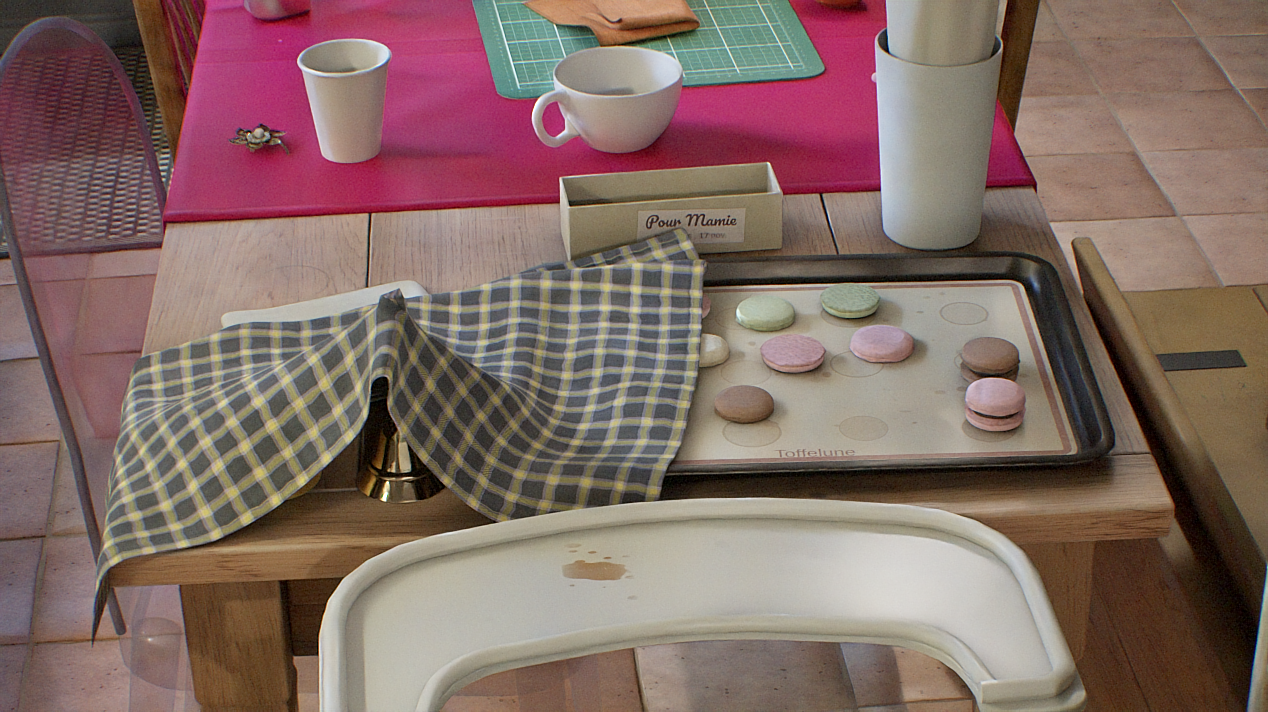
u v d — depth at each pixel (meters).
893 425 1.882
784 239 2.141
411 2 2.586
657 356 1.949
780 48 2.466
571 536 1.722
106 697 2.893
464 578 1.683
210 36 2.520
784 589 1.668
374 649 1.620
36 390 3.466
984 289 2.053
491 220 2.177
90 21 4.429
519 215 2.184
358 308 2.004
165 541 1.772
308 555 1.776
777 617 1.625
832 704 2.867
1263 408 2.476
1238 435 2.436
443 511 1.806
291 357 1.952
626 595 1.665
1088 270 2.570
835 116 2.340
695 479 1.831
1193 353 2.563
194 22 2.957
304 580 1.865
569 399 1.916
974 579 1.674
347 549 1.776
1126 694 2.484
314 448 1.775
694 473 1.811
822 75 2.418
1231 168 3.987
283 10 2.547
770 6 2.555
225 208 2.201
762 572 1.684
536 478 1.806
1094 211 3.865
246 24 2.545
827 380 1.937
